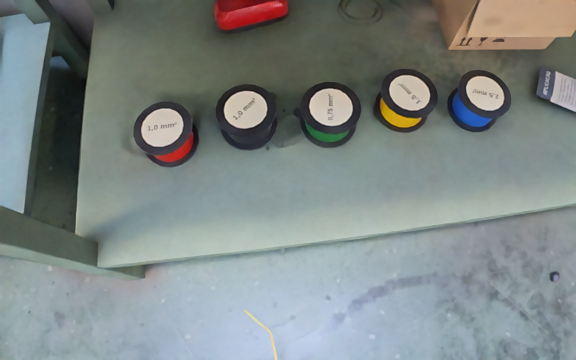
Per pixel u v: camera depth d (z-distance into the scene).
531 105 0.607
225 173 0.573
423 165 0.573
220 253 0.534
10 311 0.696
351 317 0.689
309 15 0.673
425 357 0.661
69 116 0.840
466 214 0.546
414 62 0.636
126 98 0.620
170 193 0.564
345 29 0.661
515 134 0.589
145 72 0.637
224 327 0.686
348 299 0.700
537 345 0.661
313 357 0.667
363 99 0.612
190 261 0.728
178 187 0.567
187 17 0.677
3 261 0.729
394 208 0.551
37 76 0.642
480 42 0.626
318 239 0.538
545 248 0.722
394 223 0.544
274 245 0.536
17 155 0.590
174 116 0.550
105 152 0.588
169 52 0.650
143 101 0.618
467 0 0.556
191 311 0.696
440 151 0.580
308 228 0.543
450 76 0.626
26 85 0.636
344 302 0.698
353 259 0.725
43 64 0.652
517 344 0.663
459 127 0.594
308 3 0.683
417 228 0.543
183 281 0.715
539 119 0.598
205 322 0.690
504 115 0.601
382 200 0.555
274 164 0.576
